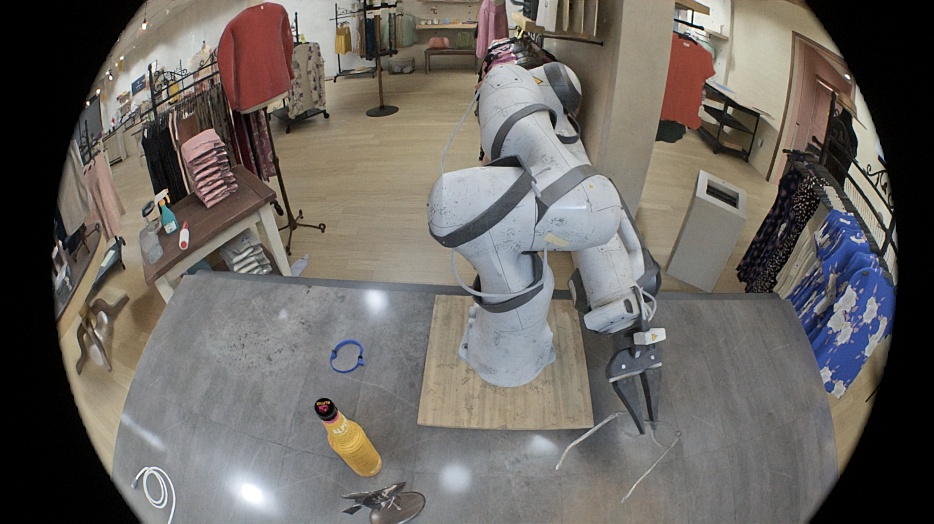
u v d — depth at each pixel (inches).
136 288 76.07
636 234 26.16
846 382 29.19
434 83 210.15
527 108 19.61
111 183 73.42
